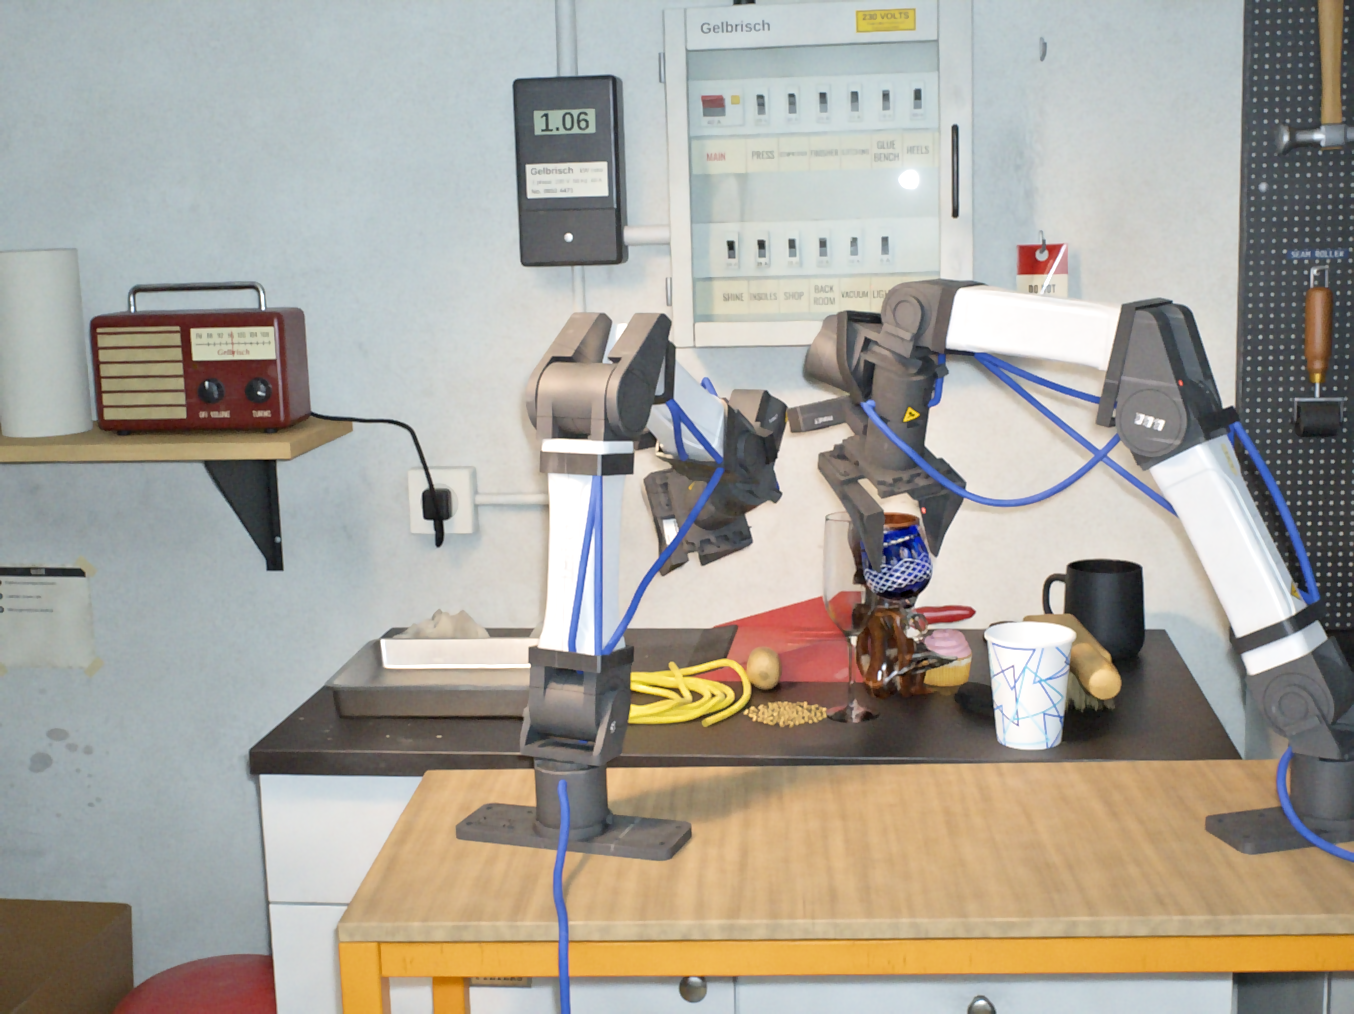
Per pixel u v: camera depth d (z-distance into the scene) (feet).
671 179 6.816
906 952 4.347
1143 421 4.833
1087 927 4.306
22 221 7.541
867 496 5.523
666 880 4.624
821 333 5.503
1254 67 6.714
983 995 5.798
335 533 7.600
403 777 5.934
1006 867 4.639
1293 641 4.722
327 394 7.496
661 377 5.112
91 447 6.836
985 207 7.007
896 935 4.335
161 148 7.405
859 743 5.781
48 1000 7.047
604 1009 5.985
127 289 7.532
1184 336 4.941
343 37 7.224
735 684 6.526
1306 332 6.763
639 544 7.431
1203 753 5.568
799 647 6.516
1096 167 6.924
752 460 5.602
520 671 6.750
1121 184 6.923
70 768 7.960
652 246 7.207
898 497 7.253
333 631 7.679
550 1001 6.006
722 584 7.414
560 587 4.874
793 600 7.386
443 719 6.195
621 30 7.073
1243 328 6.861
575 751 4.910
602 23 7.078
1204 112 6.836
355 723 6.179
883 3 6.599
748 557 7.380
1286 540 6.981
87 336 7.593
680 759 5.724
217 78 7.322
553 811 4.860
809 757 5.667
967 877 4.580
